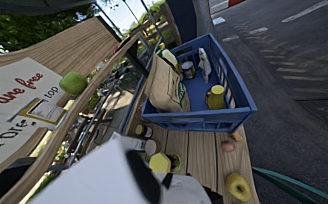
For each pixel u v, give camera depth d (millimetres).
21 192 101
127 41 375
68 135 1717
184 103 366
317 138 484
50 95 210
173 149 380
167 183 81
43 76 197
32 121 136
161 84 250
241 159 234
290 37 934
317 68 659
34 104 139
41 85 192
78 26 282
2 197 96
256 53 1131
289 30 993
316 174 434
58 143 144
